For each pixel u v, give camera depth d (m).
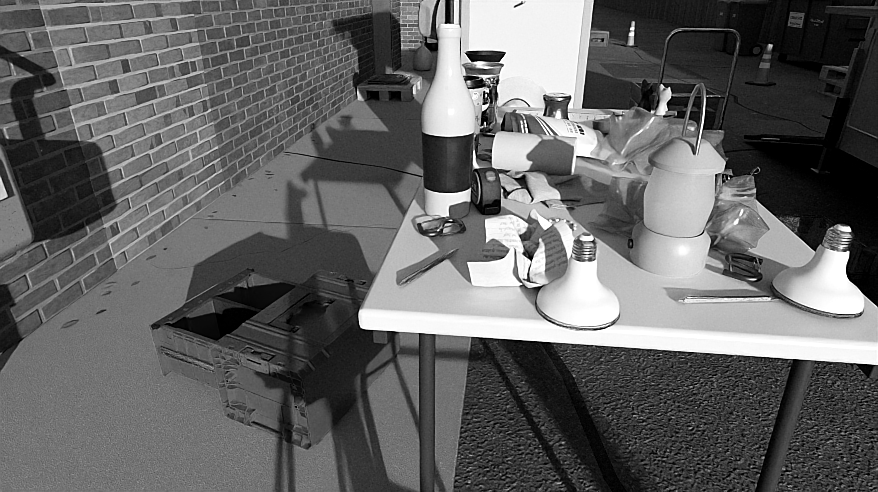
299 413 1.391
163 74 2.500
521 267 0.641
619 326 0.593
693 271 0.687
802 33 7.885
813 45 7.644
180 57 2.619
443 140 0.797
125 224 2.298
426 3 2.755
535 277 0.634
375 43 6.427
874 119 2.600
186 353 1.559
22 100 1.784
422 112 0.805
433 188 0.837
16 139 1.766
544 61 2.521
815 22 7.581
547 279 0.633
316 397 1.353
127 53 2.257
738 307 0.627
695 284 0.675
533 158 1.010
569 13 2.411
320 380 1.355
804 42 7.880
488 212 0.873
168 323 1.586
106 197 2.180
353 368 1.495
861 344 0.566
